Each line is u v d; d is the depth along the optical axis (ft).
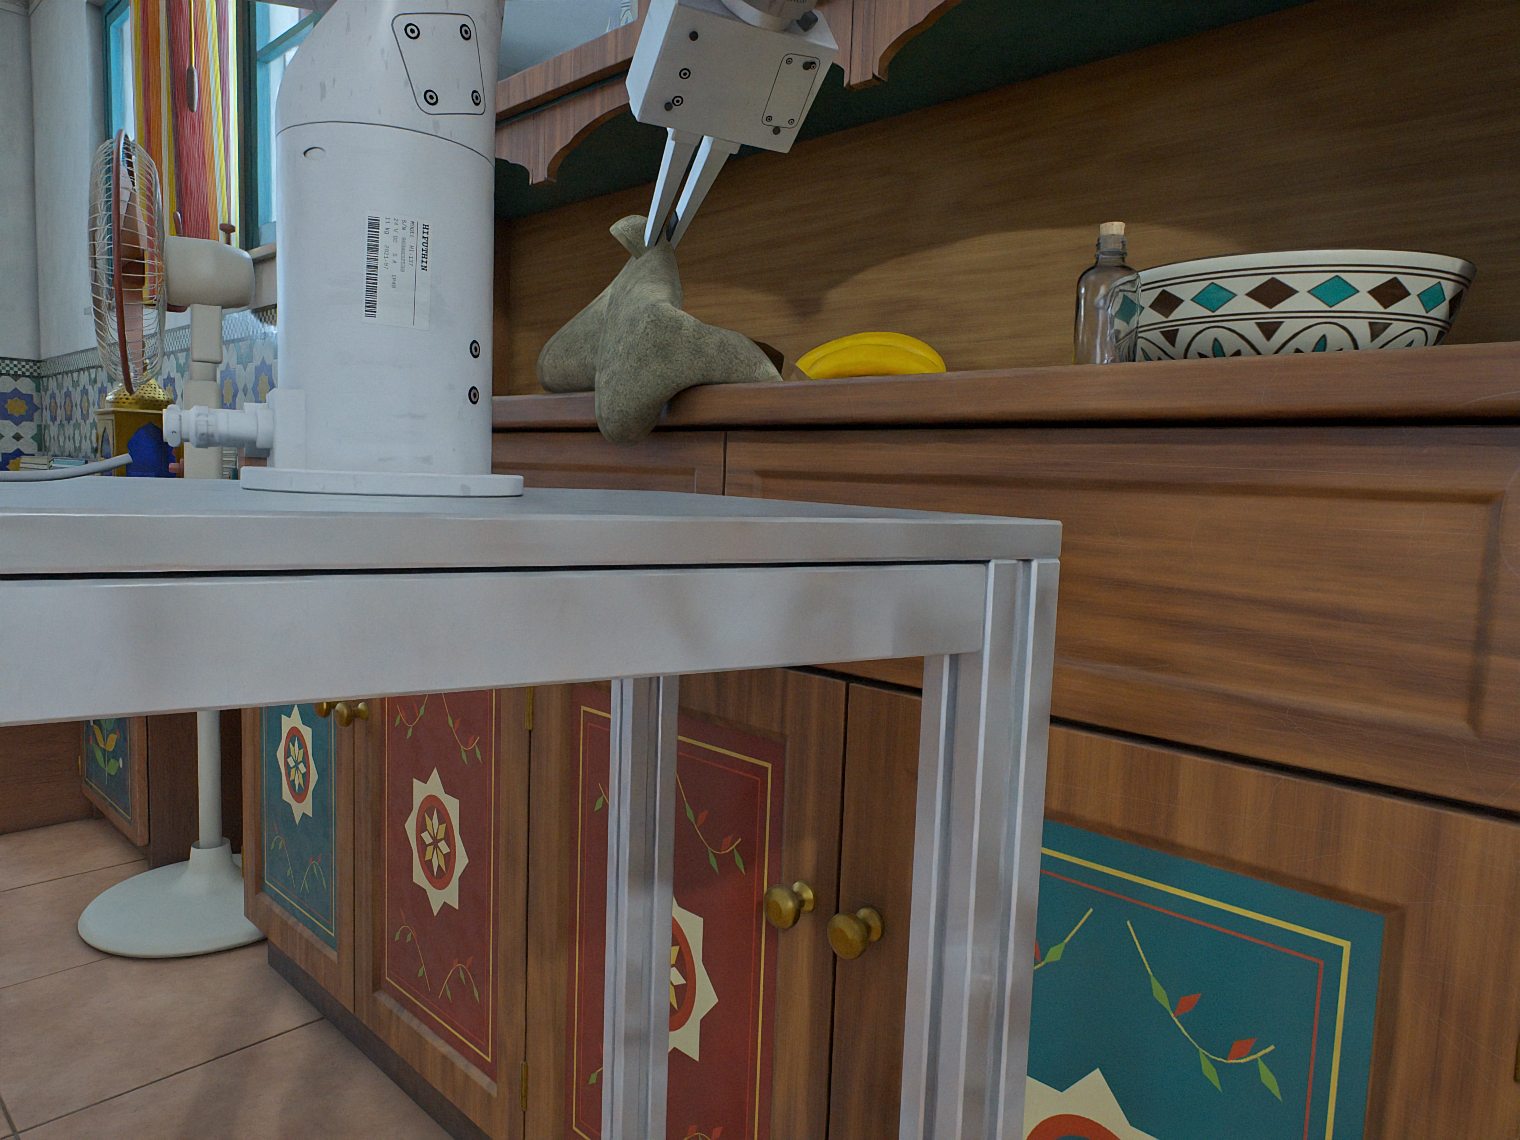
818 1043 2.384
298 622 0.885
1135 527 1.813
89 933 5.286
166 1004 4.757
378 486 1.343
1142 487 1.793
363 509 0.946
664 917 2.481
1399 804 1.530
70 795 7.043
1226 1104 1.750
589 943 3.049
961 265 3.679
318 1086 4.179
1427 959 1.513
